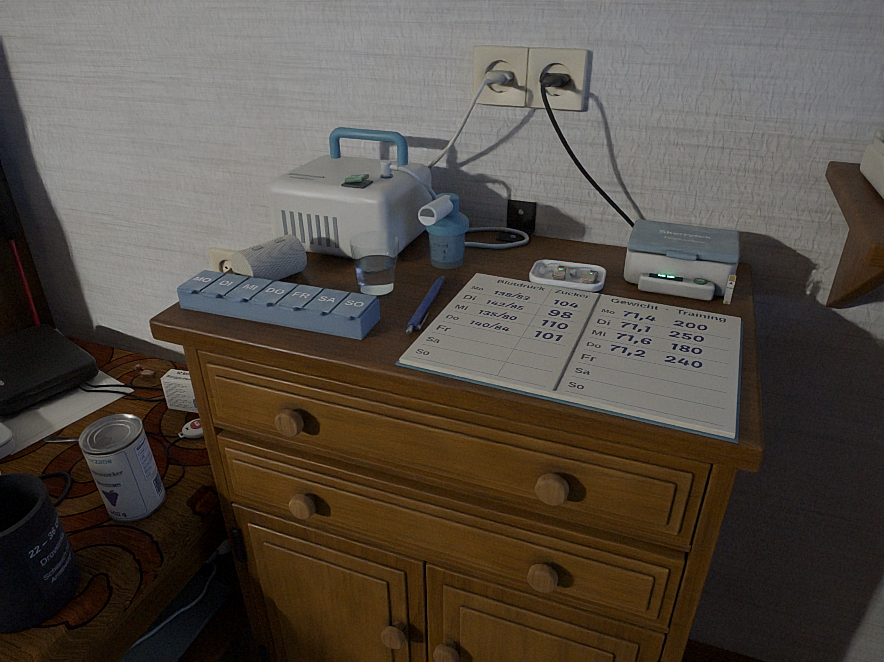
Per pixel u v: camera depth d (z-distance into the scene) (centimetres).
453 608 75.9
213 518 93.7
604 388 55.5
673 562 61.2
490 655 76.9
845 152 72.2
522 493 63.5
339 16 86.0
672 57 74.1
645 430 52.2
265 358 64.3
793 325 83.3
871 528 92.6
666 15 72.4
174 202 111.7
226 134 101.3
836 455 89.4
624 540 63.1
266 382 69.4
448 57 83.4
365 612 82.1
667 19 72.5
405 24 83.4
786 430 90.4
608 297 70.5
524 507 65.1
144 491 84.9
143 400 110.1
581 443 58.6
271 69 93.2
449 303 69.5
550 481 58.3
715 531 58.0
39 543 69.5
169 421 105.0
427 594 77.1
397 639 78.6
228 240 111.2
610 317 66.6
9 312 129.6
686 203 81.1
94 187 117.0
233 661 119.6
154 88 102.2
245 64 94.4
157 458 97.1
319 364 62.0
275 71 93.2
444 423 62.9
